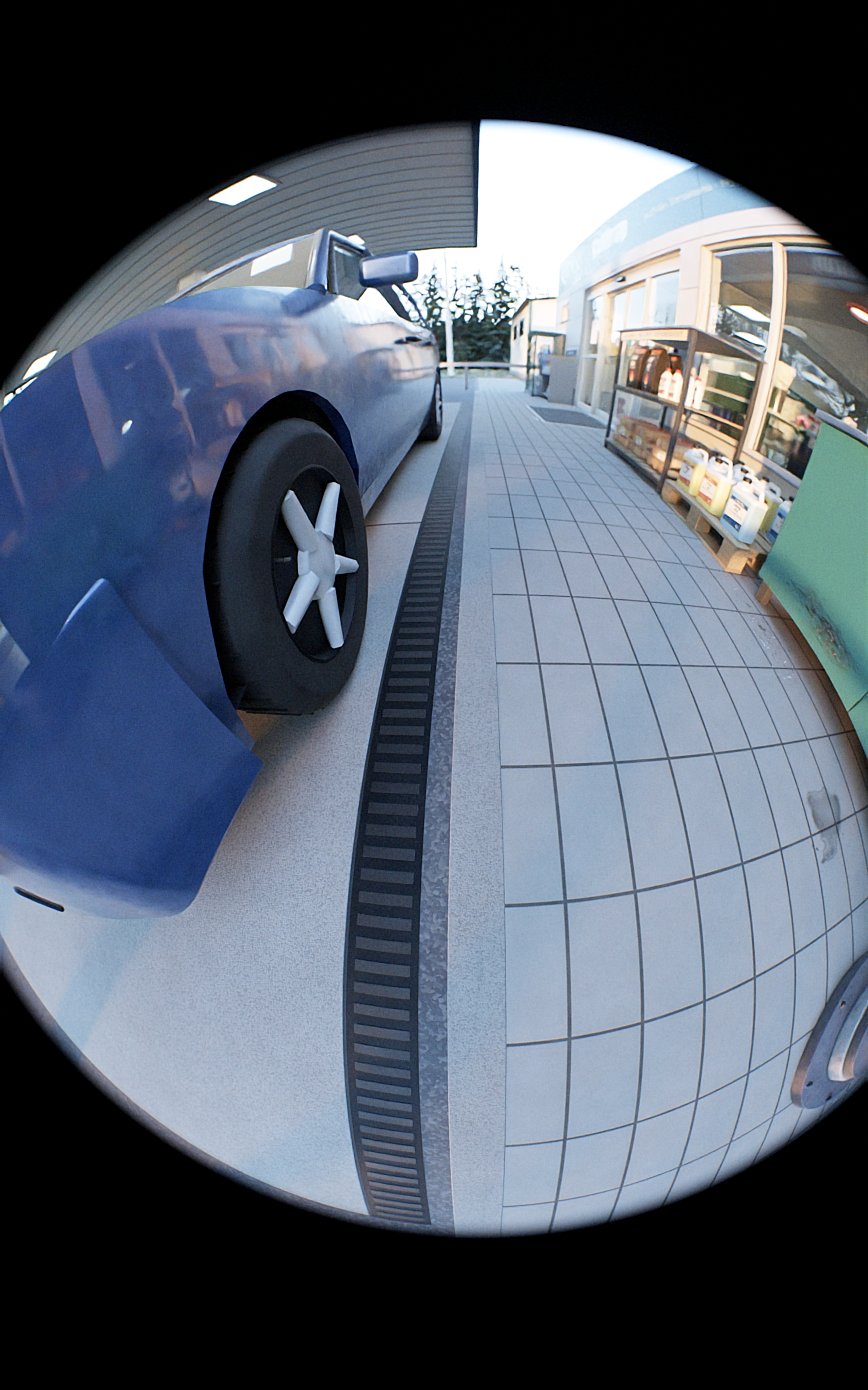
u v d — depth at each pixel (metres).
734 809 0.604
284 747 0.702
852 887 0.399
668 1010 0.356
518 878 0.550
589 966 0.439
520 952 0.464
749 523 1.070
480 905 0.519
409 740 0.726
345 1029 0.349
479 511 1.412
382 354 0.727
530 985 0.423
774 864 0.506
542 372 4.730
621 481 1.822
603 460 2.125
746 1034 0.262
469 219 1.336
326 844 0.576
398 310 0.921
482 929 0.491
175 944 0.375
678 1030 0.320
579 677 0.837
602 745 0.719
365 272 0.378
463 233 1.748
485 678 0.831
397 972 0.434
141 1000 0.237
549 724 0.754
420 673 0.840
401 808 0.630
